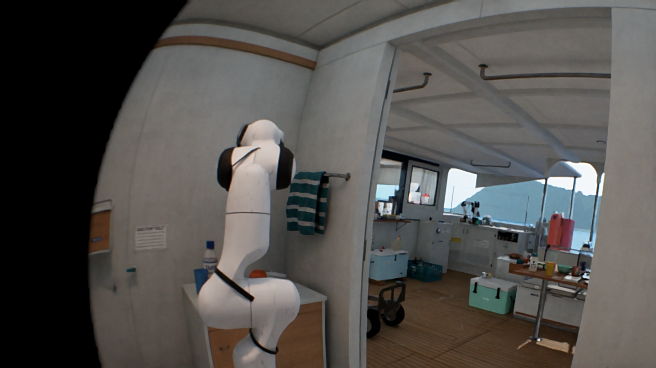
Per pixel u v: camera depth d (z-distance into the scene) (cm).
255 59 108.3
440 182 632.0
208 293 51.0
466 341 317.5
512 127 292.7
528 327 382.3
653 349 78.4
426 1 102.4
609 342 84.0
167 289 95.2
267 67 116.3
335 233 132.6
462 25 100.7
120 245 66.1
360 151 122.8
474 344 312.7
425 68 177.2
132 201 69.9
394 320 324.6
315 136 138.4
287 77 128.8
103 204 48.7
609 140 80.0
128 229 70.2
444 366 258.5
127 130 53.1
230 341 93.2
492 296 420.6
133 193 69.6
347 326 133.1
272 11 90.0
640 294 79.5
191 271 107.1
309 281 145.2
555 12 84.3
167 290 95.2
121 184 60.3
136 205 72.8
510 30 119.7
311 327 127.6
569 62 147.4
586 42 122.6
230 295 53.9
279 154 66.3
